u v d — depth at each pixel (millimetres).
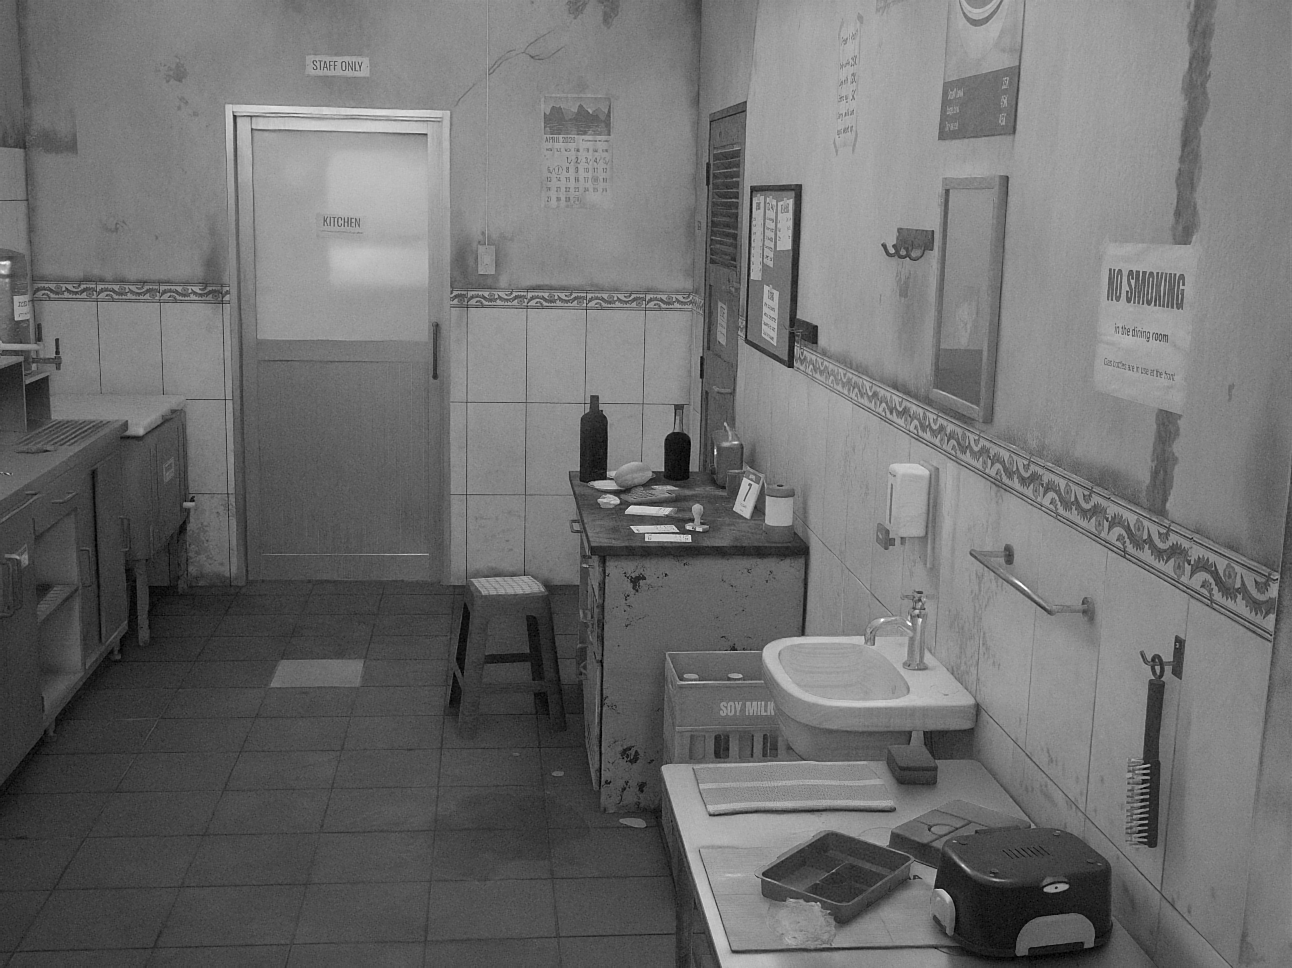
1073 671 2222
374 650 5528
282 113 6056
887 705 2610
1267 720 1679
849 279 3603
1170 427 1908
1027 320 2417
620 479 4602
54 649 4788
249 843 3875
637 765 4102
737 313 5225
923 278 2993
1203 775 1818
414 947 3362
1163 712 1926
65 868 3711
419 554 6497
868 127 3430
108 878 3661
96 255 6065
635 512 4362
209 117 6010
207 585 6363
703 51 6056
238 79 5994
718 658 4003
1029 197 2410
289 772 4354
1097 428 2138
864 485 3452
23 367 4899
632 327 6341
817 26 3965
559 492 6442
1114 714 2076
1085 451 2181
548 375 6343
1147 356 1975
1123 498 2055
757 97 4841
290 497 6402
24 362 5002
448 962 3301
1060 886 1877
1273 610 1656
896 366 3187
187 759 4434
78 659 4802
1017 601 2458
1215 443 1792
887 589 3251
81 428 5073
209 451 6259
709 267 5888
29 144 5960
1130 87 2034
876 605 3341
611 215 6244
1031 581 2395
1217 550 1780
